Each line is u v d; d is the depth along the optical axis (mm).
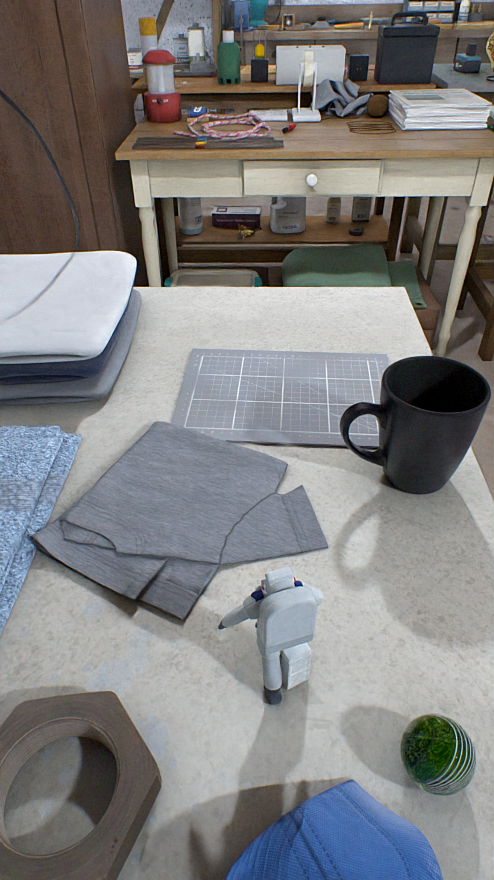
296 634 335
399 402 457
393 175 1854
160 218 2581
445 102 1945
